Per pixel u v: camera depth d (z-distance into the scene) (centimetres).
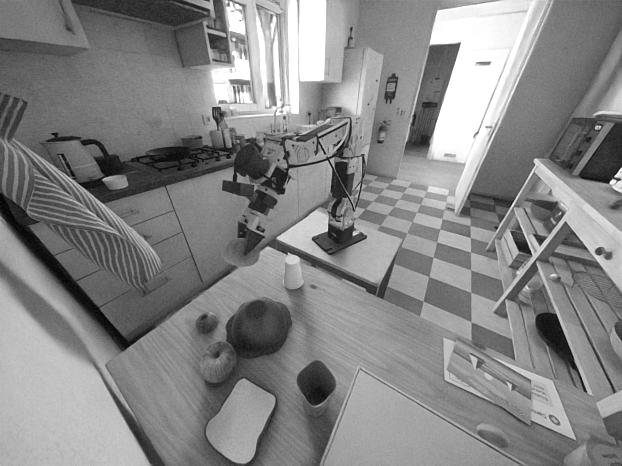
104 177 101.4
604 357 72.4
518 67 186.2
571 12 210.0
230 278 70.8
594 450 31.0
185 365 47.5
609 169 110.8
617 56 190.6
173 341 52.2
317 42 218.2
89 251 51.4
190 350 50.4
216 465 34.4
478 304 151.0
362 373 31.6
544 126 256.1
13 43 77.9
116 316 109.2
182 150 133.9
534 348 108.3
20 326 29.0
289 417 39.9
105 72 116.3
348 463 23.6
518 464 23.5
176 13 109.0
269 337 50.2
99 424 29.3
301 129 279.6
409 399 28.8
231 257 47.1
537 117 256.1
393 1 281.0
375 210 278.2
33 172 37.4
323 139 53.2
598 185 109.7
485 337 129.8
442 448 24.6
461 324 137.4
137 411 40.3
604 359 71.8
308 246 83.0
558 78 233.8
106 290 101.9
